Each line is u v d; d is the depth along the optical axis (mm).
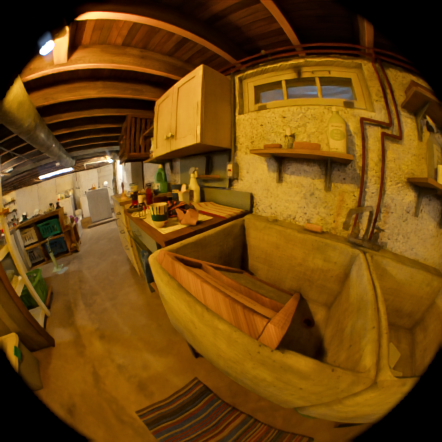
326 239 472
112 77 500
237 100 692
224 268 511
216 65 665
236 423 231
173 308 356
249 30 268
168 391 415
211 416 281
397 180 269
